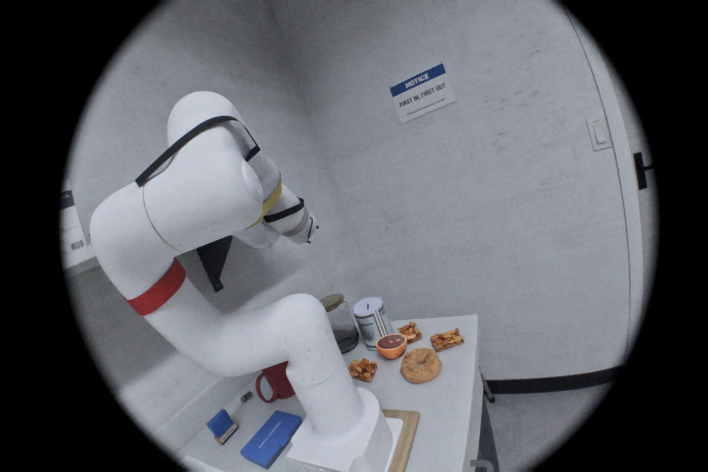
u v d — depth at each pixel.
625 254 0.895
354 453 0.302
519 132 0.957
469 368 0.482
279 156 1.045
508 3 0.832
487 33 0.898
